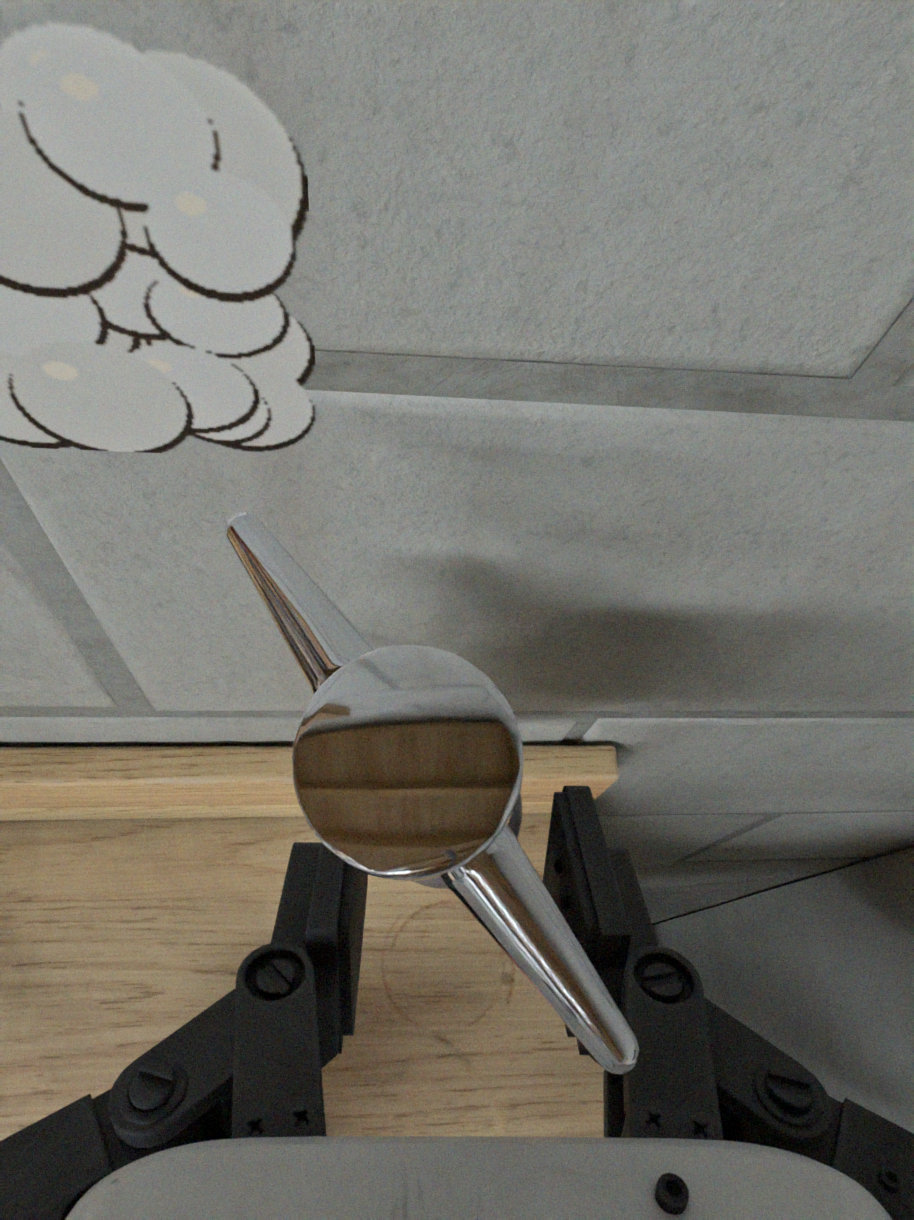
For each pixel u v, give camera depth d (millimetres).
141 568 218
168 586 228
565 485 193
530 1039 372
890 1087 712
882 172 122
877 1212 88
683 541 218
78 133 111
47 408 160
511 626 262
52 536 203
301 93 108
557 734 368
